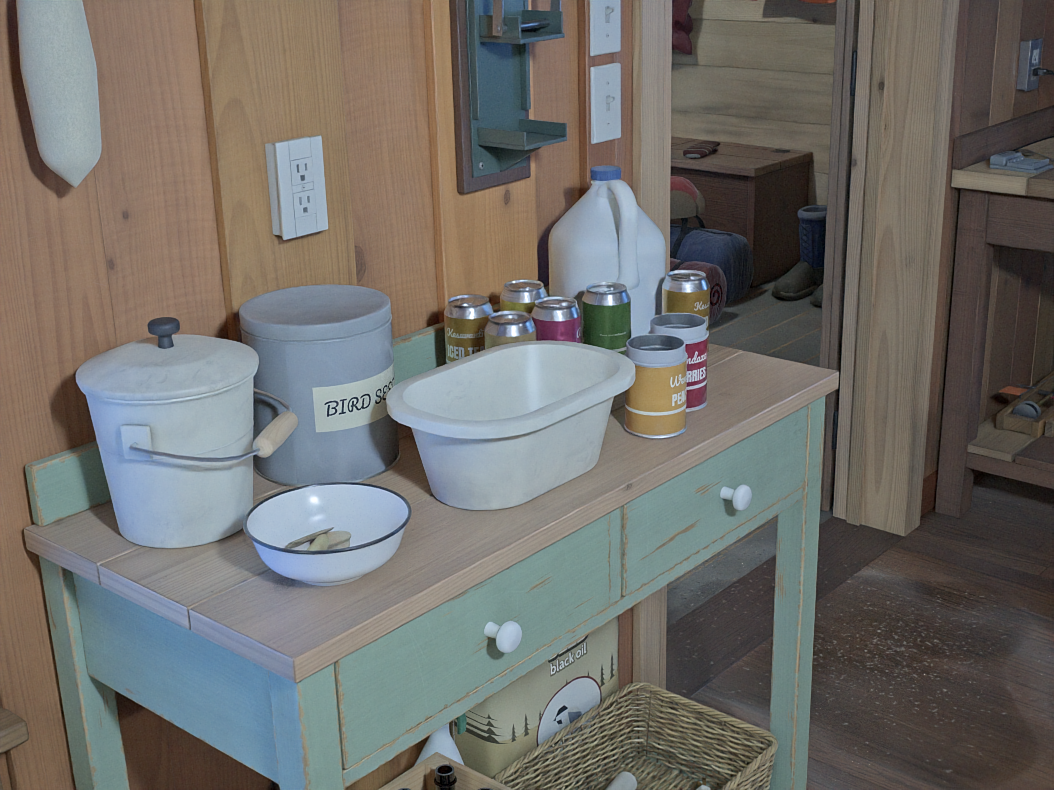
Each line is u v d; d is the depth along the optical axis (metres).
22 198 1.440
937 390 3.316
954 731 2.541
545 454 1.524
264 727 1.344
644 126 2.193
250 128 1.641
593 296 1.879
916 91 2.976
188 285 1.642
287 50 1.659
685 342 1.753
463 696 1.451
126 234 1.564
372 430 1.596
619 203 1.920
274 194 1.674
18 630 1.541
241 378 1.418
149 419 1.386
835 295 3.239
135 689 1.493
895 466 3.260
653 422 1.696
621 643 2.485
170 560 1.425
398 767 2.113
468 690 1.455
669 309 1.942
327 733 1.306
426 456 1.519
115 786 1.619
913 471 3.258
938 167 3.028
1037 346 3.764
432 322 1.971
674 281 1.930
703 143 5.519
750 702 2.648
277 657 1.251
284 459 1.587
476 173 1.921
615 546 1.617
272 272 1.710
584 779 2.209
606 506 1.558
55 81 1.357
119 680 1.511
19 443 1.495
